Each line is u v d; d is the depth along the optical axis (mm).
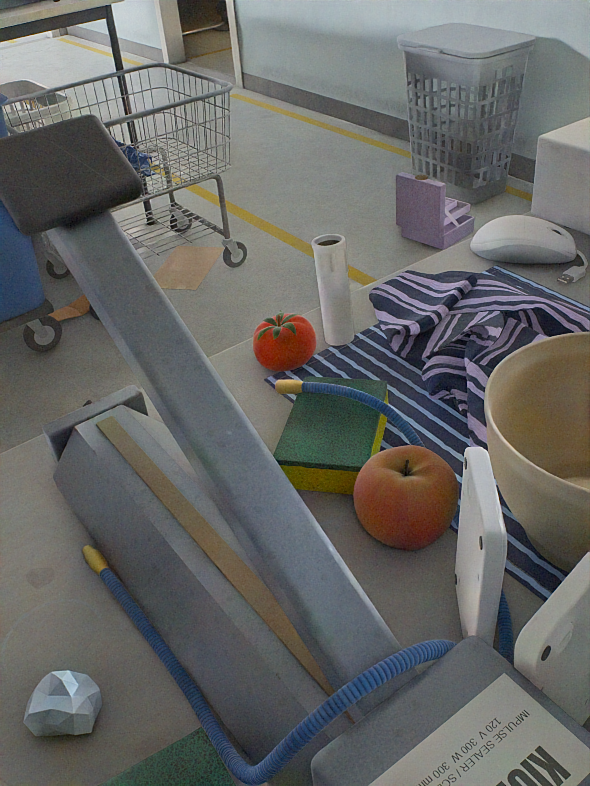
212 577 436
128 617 478
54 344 2415
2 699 436
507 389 497
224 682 405
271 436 609
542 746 286
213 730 399
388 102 3714
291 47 4159
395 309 718
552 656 321
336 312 684
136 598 476
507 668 315
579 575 333
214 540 455
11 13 2466
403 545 475
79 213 382
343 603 328
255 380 673
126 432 544
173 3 5193
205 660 419
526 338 652
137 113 2207
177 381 360
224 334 2412
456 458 570
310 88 4178
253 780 334
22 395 2232
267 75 4463
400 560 498
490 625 391
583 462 531
